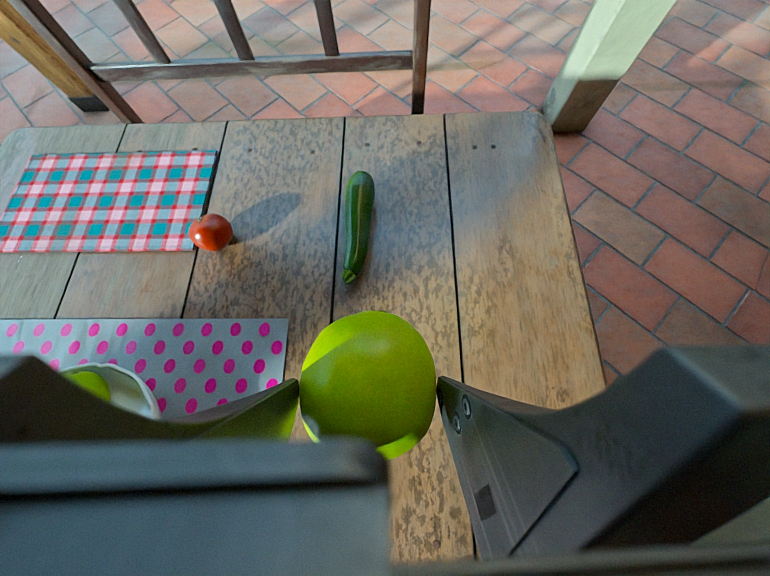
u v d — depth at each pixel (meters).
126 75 0.929
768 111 1.541
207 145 0.599
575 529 0.055
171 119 1.700
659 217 1.373
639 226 1.362
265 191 0.556
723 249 1.310
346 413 0.117
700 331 1.203
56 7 2.091
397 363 0.125
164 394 0.444
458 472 0.116
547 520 0.063
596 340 0.446
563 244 0.497
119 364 0.462
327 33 0.826
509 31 1.816
